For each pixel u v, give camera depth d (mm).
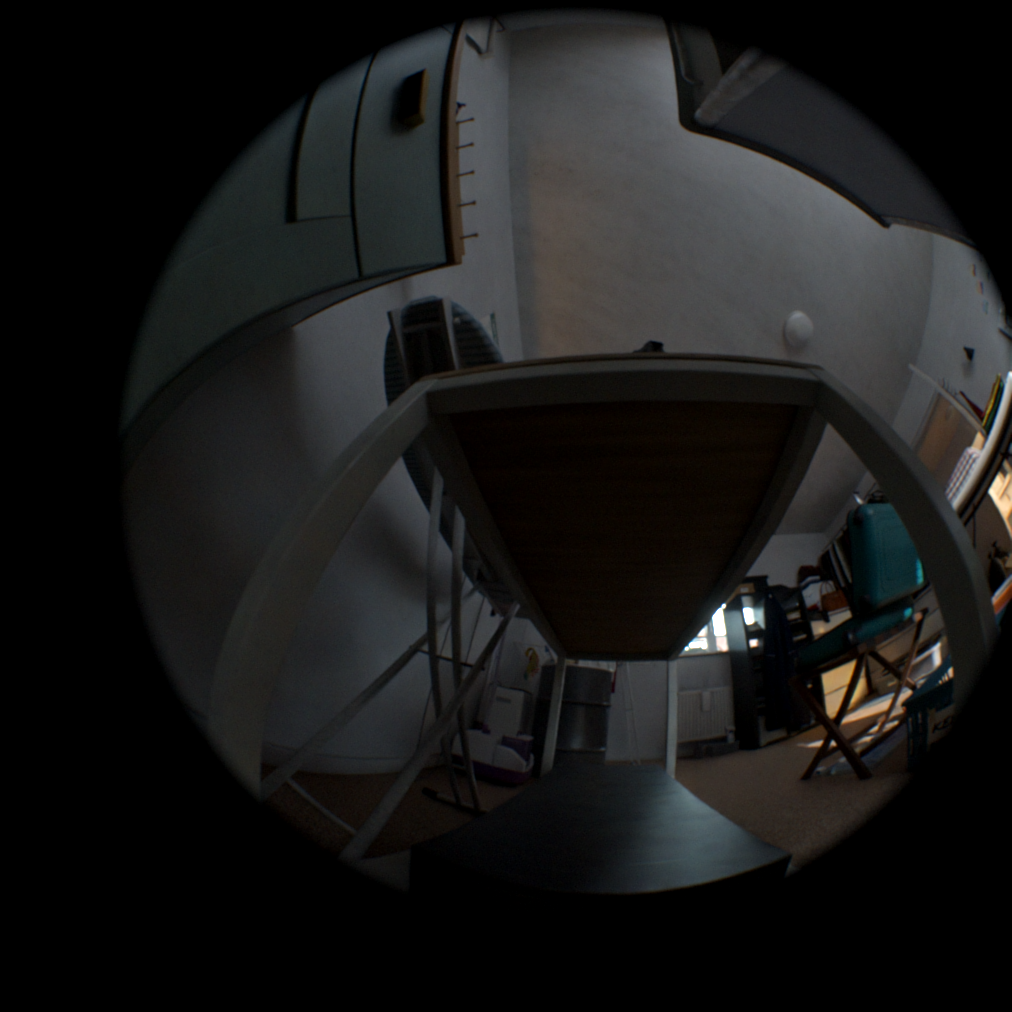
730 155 815
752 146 147
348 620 514
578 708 1173
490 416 312
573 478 362
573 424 309
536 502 400
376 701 521
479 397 261
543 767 613
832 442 2110
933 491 76
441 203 218
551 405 296
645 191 1153
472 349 416
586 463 343
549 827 140
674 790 266
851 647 460
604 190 1184
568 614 687
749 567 416
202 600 119
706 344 1798
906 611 431
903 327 1108
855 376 1621
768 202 985
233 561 219
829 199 744
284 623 91
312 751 120
